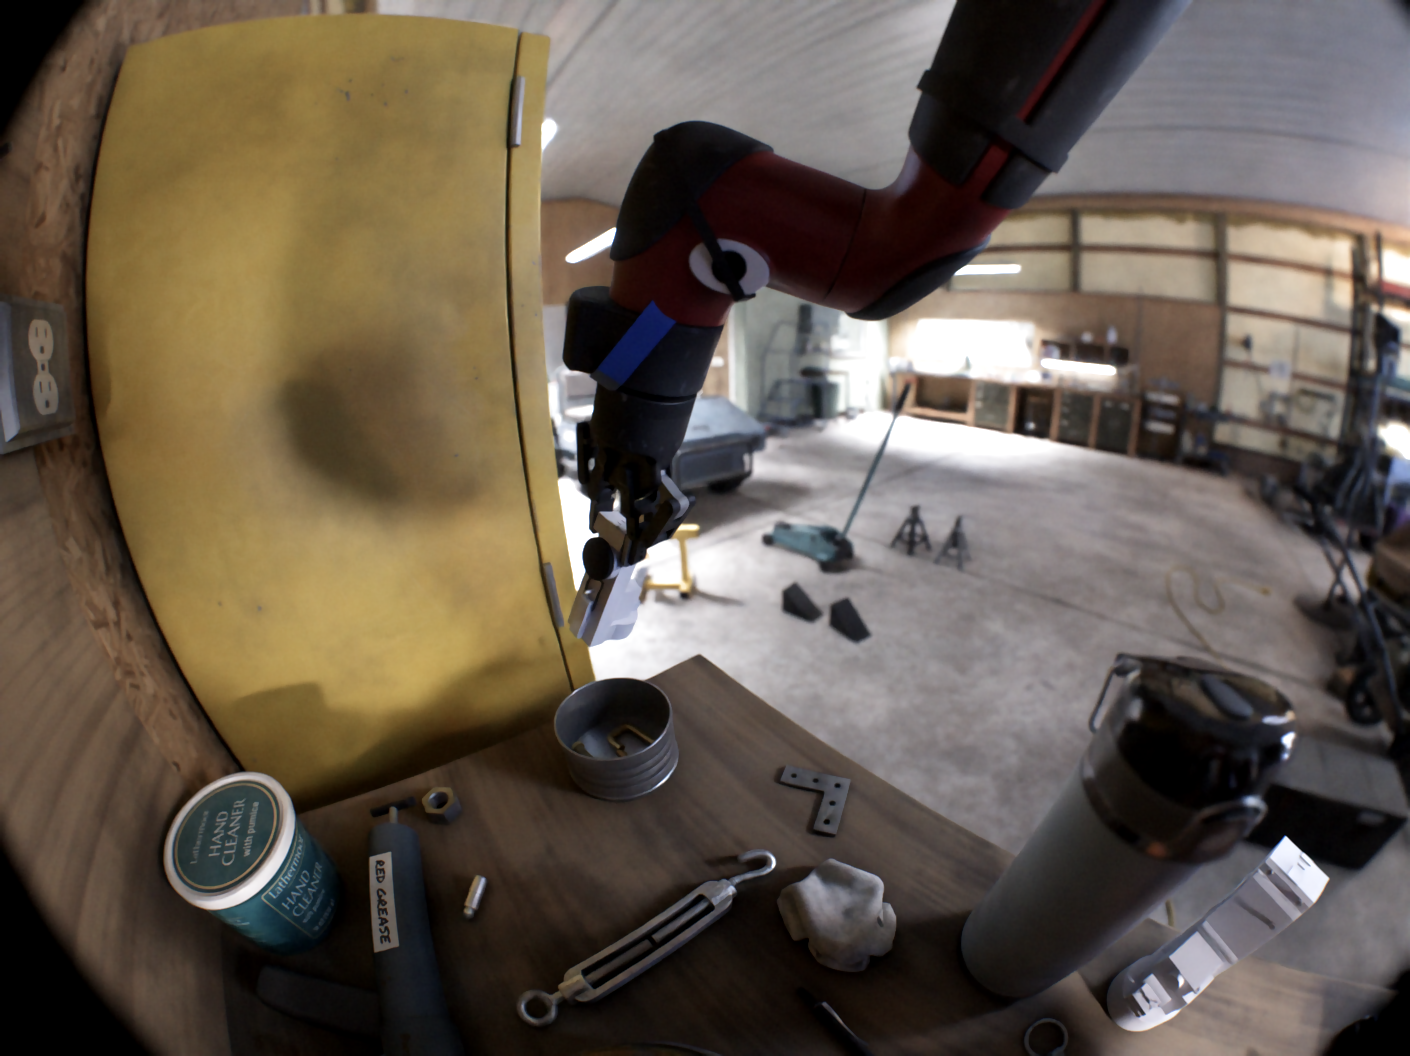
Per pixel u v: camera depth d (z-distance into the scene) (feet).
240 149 0.609
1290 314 11.008
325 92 0.722
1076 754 3.753
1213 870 1.897
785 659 5.935
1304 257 9.561
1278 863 0.276
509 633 1.647
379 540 1.251
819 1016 0.517
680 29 9.930
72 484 0.390
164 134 0.385
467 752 1.577
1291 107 4.914
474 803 1.004
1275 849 0.302
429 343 1.241
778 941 0.704
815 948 0.661
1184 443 15.933
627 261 0.815
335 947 0.463
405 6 5.134
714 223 0.745
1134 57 0.300
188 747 0.660
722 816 1.052
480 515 1.491
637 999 0.558
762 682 5.494
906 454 17.499
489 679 1.613
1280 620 4.825
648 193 0.718
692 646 6.247
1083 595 6.845
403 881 0.632
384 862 0.649
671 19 9.259
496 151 1.184
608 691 1.356
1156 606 6.143
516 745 1.248
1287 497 11.078
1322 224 8.016
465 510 1.449
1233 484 12.962
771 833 0.996
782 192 0.718
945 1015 0.482
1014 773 3.717
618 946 0.651
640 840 0.966
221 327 0.756
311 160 0.791
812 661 5.871
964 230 0.645
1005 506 11.471
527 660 1.720
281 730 1.021
